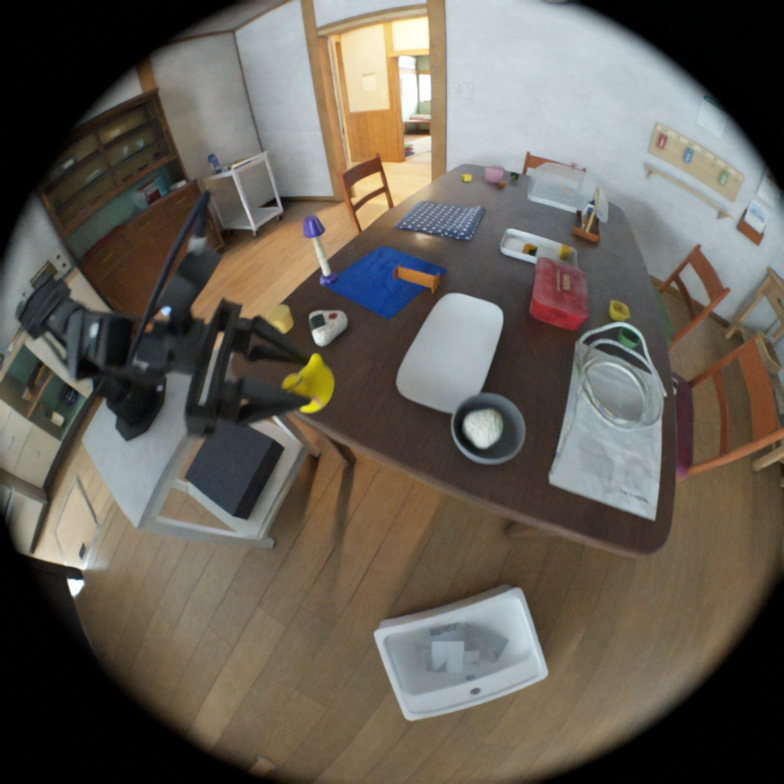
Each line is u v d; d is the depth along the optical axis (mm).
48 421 1042
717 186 815
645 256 1666
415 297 567
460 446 354
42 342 822
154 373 200
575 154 1369
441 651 639
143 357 183
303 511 1036
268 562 915
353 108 2966
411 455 390
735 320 1292
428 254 657
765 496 725
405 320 532
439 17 774
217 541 627
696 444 1031
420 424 415
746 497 779
